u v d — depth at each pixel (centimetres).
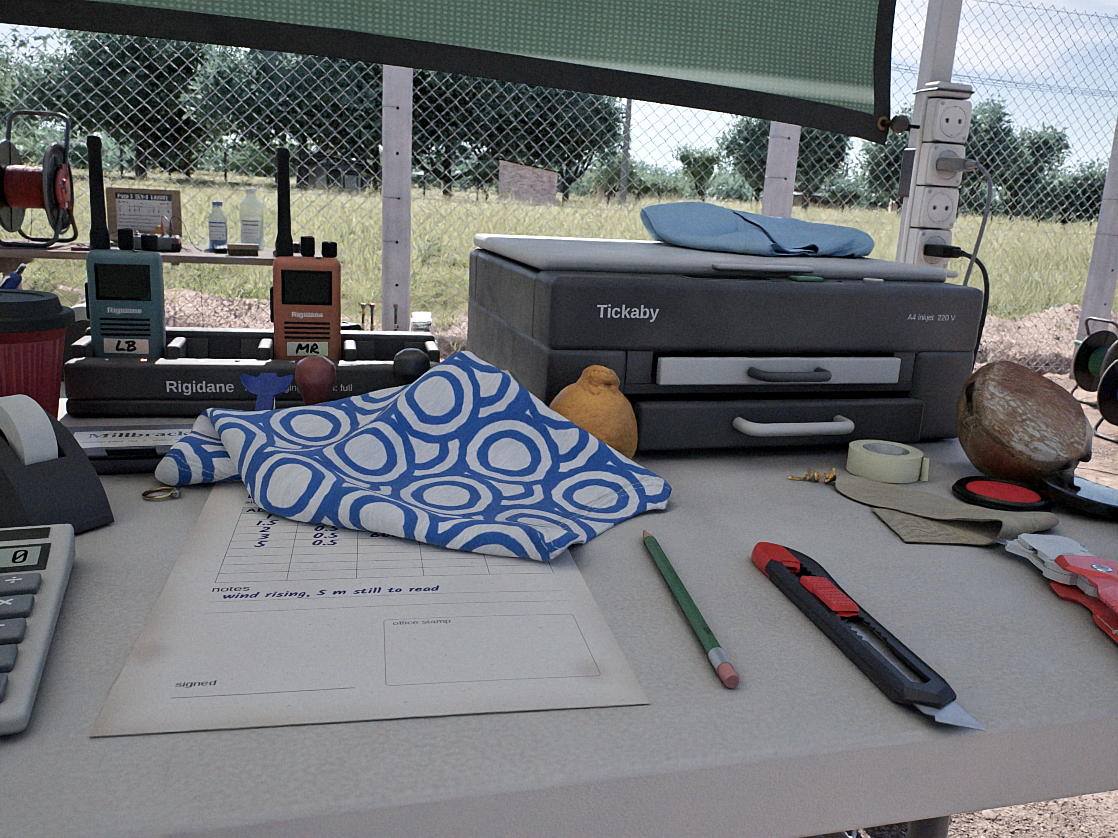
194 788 31.2
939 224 123.9
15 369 64.2
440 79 4629.9
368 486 56.8
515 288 79.5
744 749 35.3
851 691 39.9
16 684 34.7
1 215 336.7
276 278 78.6
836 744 36.1
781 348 75.7
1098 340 490.1
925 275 83.6
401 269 429.2
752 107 115.7
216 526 53.8
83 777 31.5
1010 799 39.2
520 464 62.2
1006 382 72.3
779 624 45.8
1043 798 39.7
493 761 33.6
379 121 4534.5
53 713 35.0
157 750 33.2
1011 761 38.7
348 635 42.0
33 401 52.7
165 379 75.6
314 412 64.9
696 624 44.0
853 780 36.6
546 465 62.6
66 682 37.1
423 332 87.8
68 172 350.4
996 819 149.3
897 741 36.8
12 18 94.0
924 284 80.9
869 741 36.5
